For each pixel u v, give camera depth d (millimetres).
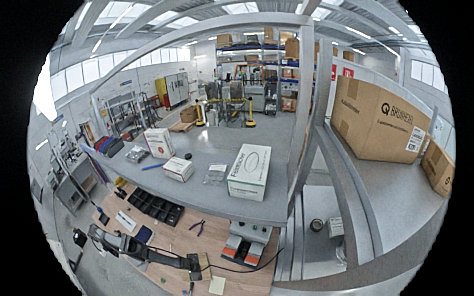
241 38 5918
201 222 830
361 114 209
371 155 207
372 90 157
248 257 539
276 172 515
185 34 317
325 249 336
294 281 250
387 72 3951
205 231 782
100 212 708
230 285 473
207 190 454
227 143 3386
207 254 642
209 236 752
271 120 4533
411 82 2016
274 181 477
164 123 4954
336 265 265
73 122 2256
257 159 469
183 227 794
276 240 711
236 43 6136
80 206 1292
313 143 456
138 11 2667
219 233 774
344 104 287
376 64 4865
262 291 432
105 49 2709
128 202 906
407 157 163
